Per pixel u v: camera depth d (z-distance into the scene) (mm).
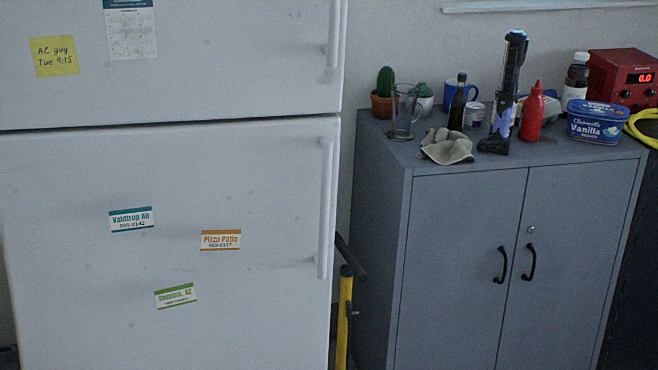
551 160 2216
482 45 2512
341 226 2678
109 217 1579
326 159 1641
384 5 2365
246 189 1690
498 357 2506
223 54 1545
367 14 2364
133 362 1812
